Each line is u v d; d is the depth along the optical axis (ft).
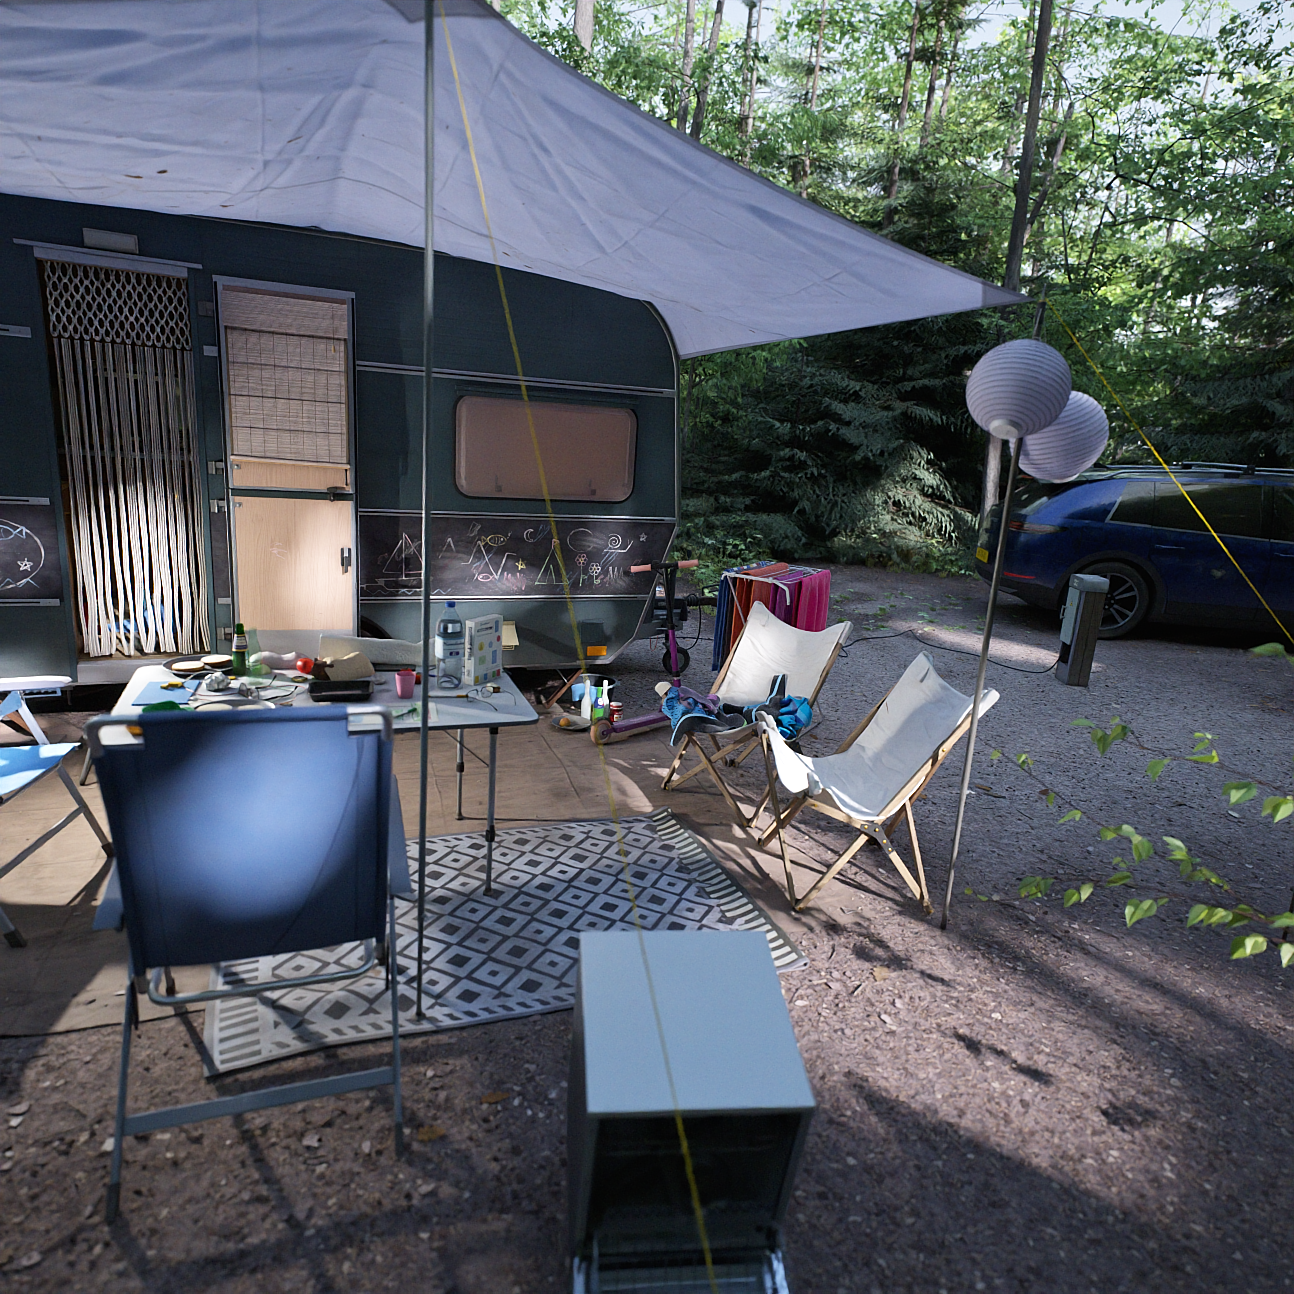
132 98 7.056
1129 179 38.529
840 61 62.876
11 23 6.021
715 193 8.099
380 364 14.060
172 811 5.824
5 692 13.707
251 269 13.124
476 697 10.464
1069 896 7.820
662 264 9.882
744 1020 5.619
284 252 13.226
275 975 8.770
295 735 5.696
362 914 6.856
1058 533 27.050
